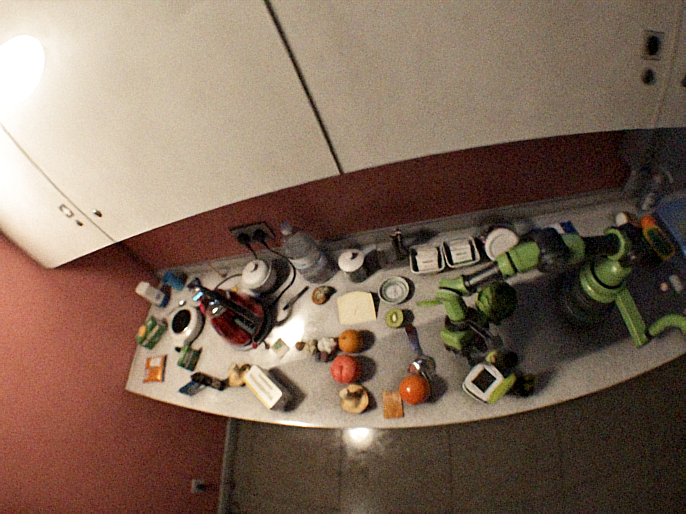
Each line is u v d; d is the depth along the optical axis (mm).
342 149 333
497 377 536
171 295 1187
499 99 261
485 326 520
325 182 791
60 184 363
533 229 778
